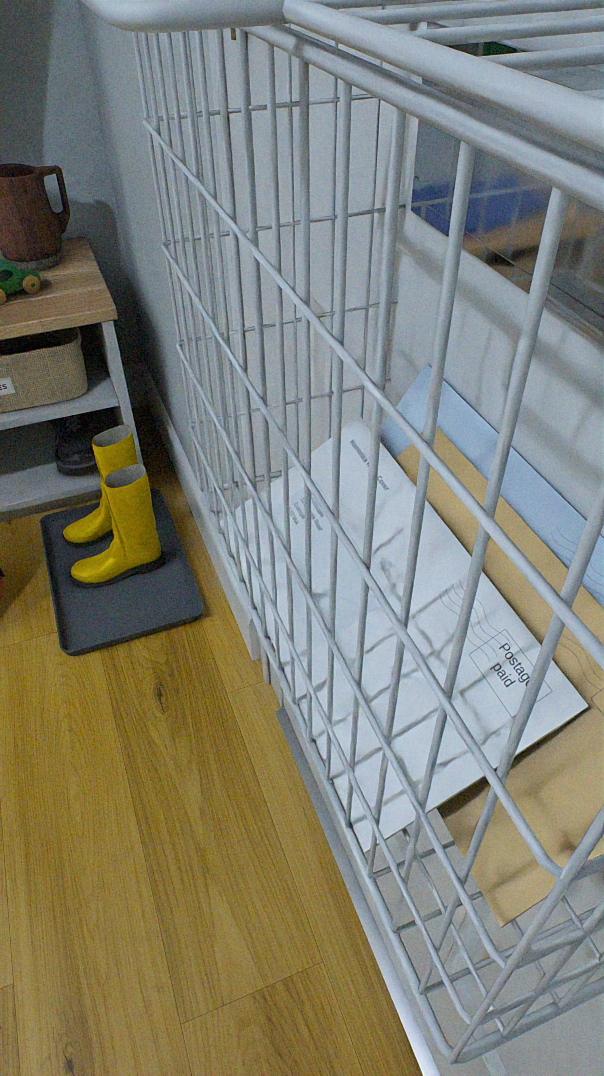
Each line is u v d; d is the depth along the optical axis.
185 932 0.953
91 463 1.548
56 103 1.399
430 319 0.395
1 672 1.267
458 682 0.313
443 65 0.093
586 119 0.072
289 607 0.296
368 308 0.422
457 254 0.112
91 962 0.928
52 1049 0.860
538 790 0.283
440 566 0.347
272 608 0.322
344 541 0.195
